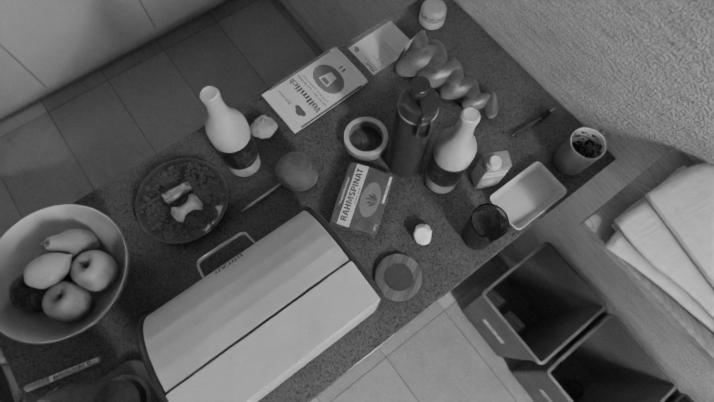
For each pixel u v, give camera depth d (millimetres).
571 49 990
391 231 986
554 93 1110
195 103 2117
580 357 1735
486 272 1873
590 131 984
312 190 1015
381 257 965
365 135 1066
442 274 956
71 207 894
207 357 719
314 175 976
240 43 2241
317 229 819
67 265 837
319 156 1044
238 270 809
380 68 1131
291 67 2200
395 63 1074
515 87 1122
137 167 1024
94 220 917
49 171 1982
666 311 806
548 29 1011
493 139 1070
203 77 2168
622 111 973
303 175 957
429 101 796
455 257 969
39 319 866
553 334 1521
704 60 772
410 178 1031
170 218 978
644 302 1291
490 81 1127
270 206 999
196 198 958
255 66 2197
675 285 789
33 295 827
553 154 1061
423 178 1031
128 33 2043
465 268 962
